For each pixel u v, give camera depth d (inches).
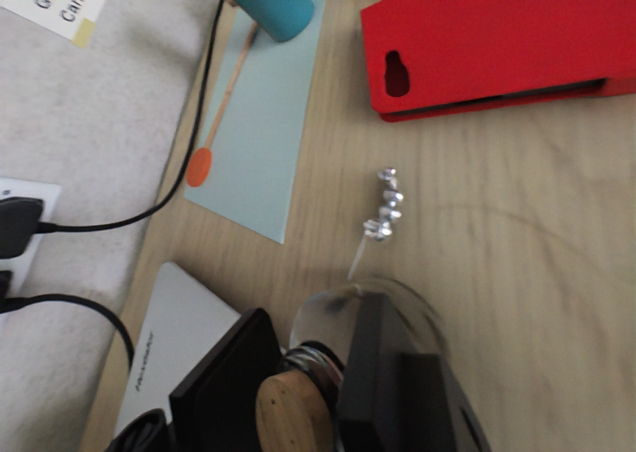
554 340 3.28
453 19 4.91
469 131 4.67
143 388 7.35
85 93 10.77
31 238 8.50
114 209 11.49
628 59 3.24
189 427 2.02
